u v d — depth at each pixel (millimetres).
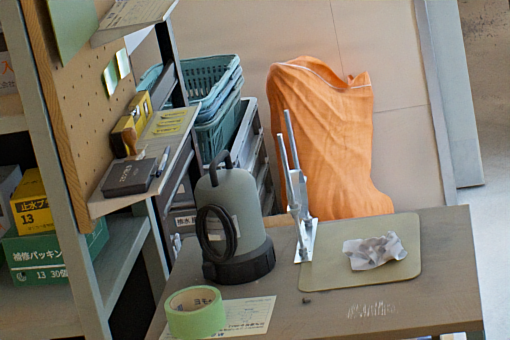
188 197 3565
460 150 4313
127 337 2499
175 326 1963
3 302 2062
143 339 2497
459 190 4359
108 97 2102
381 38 4103
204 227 2107
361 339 1897
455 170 4336
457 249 2120
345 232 2261
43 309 2009
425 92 4145
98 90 2050
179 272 2215
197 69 3968
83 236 1924
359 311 1963
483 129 4899
